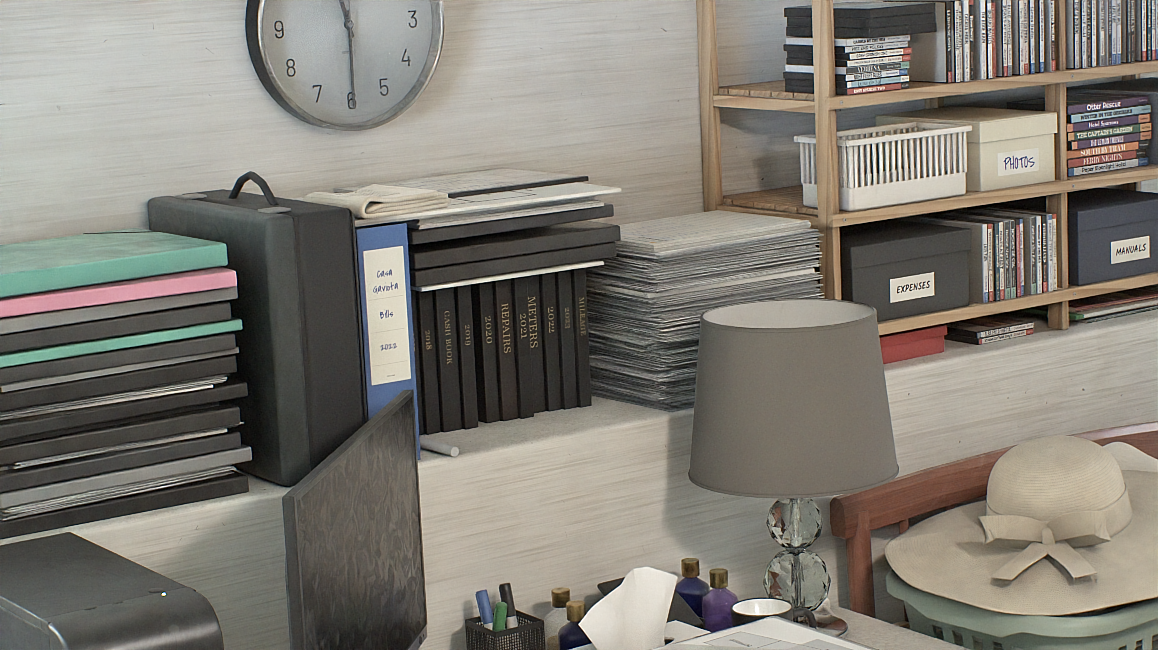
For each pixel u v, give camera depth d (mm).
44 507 2921
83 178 3268
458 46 3580
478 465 3254
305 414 3095
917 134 3665
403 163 3549
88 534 2942
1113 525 3364
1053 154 3860
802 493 3226
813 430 3221
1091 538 3322
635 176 3792
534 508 3315
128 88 3290
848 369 3236
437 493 3222
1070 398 3889
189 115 3346
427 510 3216
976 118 3811
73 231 3269
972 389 3763
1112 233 3946
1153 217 3993
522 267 3356
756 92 3742
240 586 3069
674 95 3816
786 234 3551
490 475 3267
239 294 3119
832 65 3577
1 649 2630
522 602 3322
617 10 3735
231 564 3058
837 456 3231
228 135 3383
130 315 2970
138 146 3308
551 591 3279
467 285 3363
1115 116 3945
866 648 3018
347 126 3439
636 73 3770
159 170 3330
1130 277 3972
